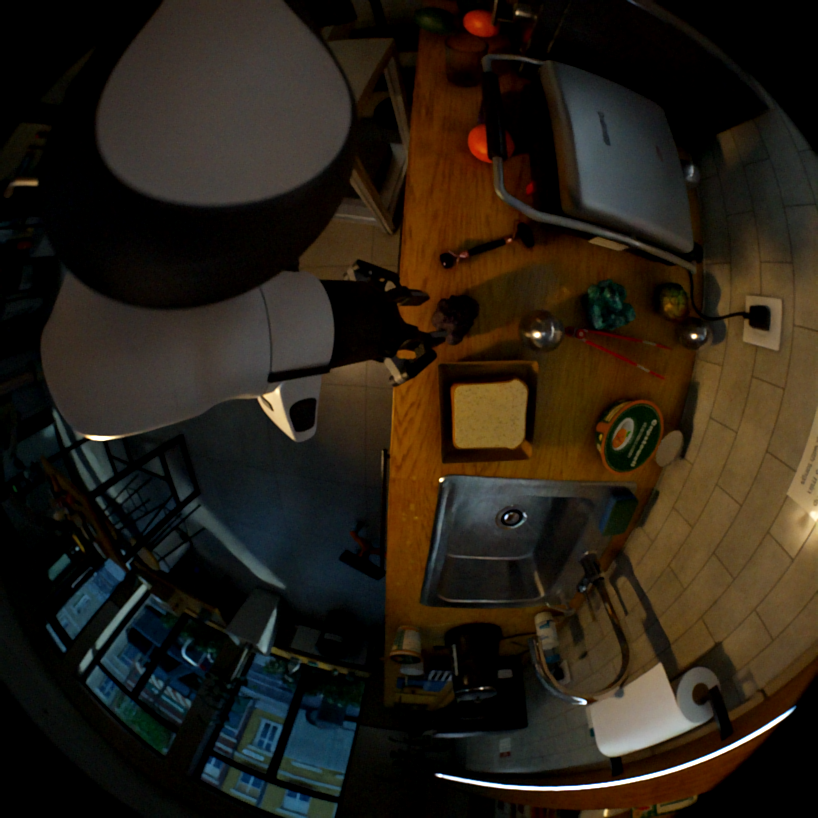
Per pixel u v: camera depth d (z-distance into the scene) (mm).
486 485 483
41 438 1769
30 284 898
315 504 1693
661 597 330
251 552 2001
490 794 199
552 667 607
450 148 297
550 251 341
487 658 549
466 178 315
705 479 308
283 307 144
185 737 640
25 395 1560
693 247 205
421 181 324
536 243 340
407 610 652
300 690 1621
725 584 187
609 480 458
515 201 240
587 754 214
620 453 383
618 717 166
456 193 327
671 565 338
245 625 1753
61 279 1283
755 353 197
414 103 265
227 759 658
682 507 356
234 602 2304
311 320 159
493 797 181
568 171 203
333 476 1597
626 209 201
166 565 1751
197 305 62
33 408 1762
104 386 77
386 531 1705
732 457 249
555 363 399
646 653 289
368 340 212
